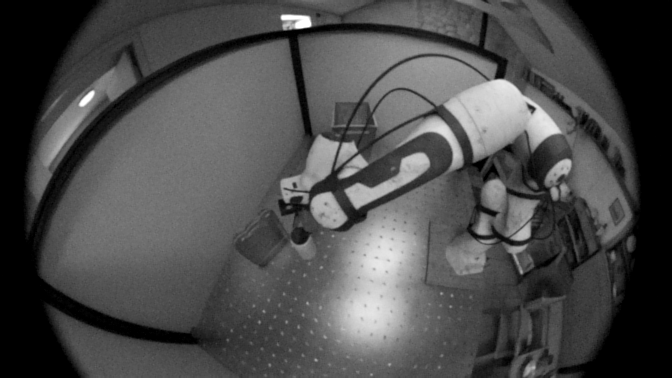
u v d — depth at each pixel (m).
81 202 0.112
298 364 0.457
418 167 0.209
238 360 0.447
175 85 0.315
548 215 1.396
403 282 0.627
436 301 0.557
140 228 0.310
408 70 0.722
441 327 0.488
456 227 0.728
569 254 0.823
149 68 0.390
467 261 0.541
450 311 0.519
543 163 0.126
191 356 0.347
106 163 0.180
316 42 0.732
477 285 0.544
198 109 0.432
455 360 0.384
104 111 0.122
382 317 0.553
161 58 0.426
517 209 0.284
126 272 0.247
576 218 0.810
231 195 0.701
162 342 0.293
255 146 0.782
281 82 0.812
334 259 0.715
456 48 0.515
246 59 0.534
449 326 0.482
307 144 1.223
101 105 1.023
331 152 0.340
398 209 0.841
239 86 0.565
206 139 0.507
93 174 0.144
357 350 0.484
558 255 0.632
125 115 0.199
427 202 0.852
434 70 0.664
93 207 0.152
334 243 0.760
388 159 0.224
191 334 0.461
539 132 0.126
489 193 0.411
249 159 0.765
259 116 0.746
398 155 0.216
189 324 0.475
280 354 0.480
